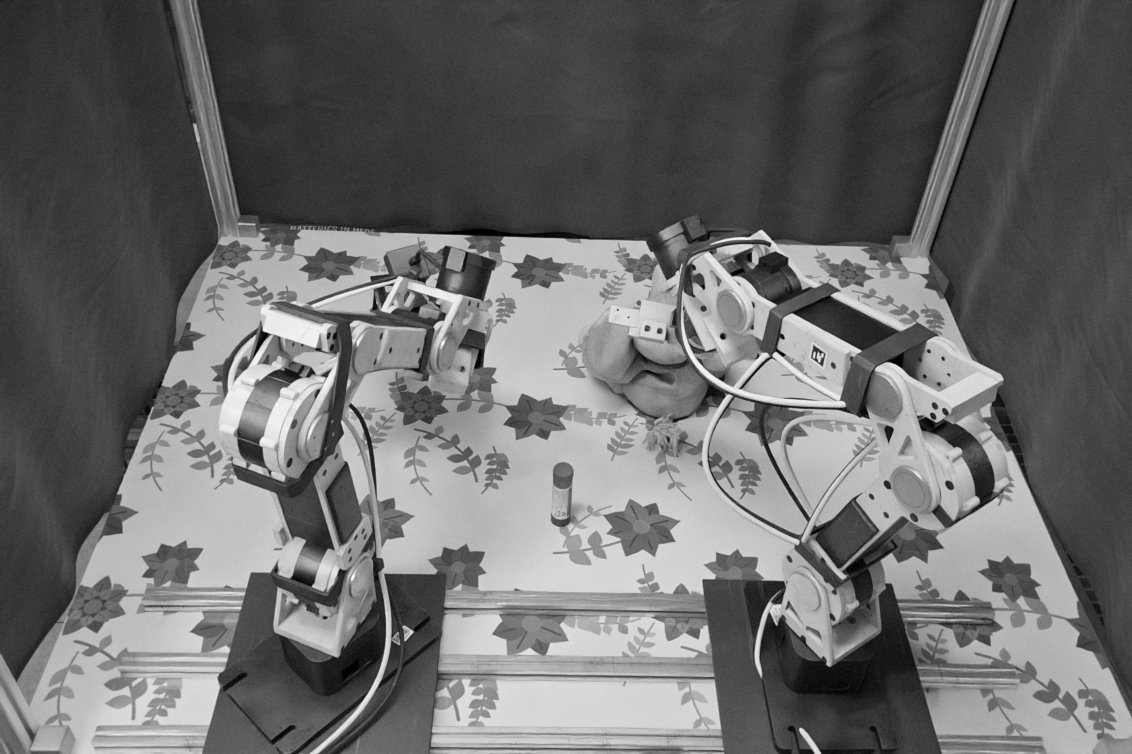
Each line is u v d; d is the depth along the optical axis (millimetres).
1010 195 1536
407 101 1677
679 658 1200
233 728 1108
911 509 908
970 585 1322
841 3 1575
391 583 1237
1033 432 1462
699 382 1467
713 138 1721
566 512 1341
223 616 1238
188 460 1412
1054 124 1415
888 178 1774
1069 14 1409
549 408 1516
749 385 1572
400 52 1623
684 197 1797
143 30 1447
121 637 1212
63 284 1229
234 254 1748
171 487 1377
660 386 1465
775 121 1689
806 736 1116
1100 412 1287
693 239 1086
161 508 1351
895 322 946
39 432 1179
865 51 1617
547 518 1366
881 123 1708
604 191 1776
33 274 1148
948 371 908
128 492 1368
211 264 1726
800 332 951
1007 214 1538
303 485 916
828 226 1823
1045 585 1328
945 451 879
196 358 1559
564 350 1611
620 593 1261
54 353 1188
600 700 1179
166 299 1561
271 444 866
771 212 1808
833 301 986
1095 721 1193
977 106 1642
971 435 894
